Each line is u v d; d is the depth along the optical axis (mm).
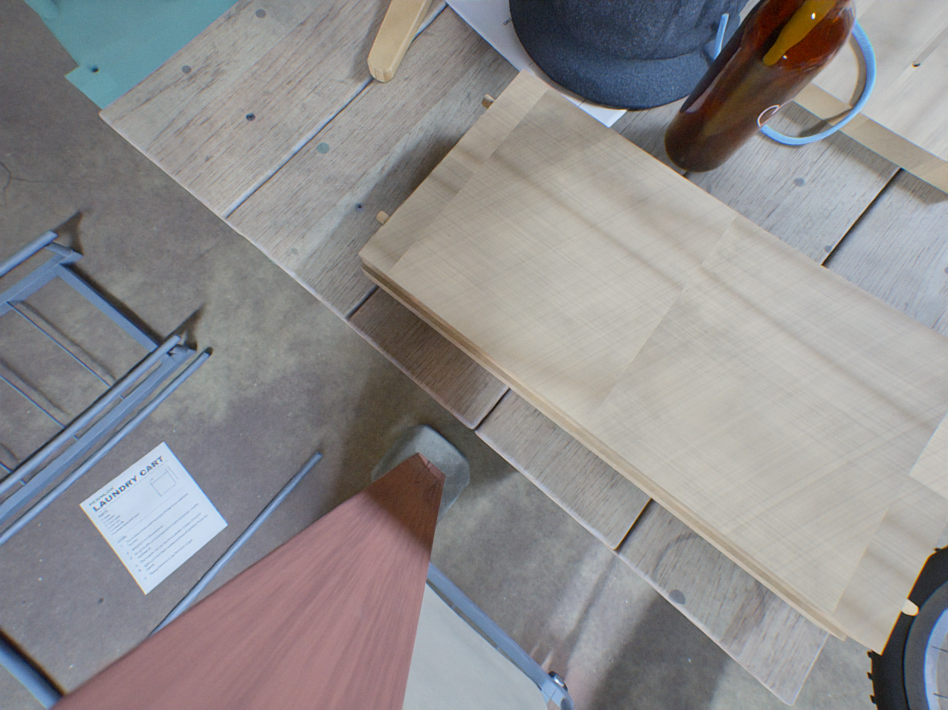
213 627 139
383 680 179
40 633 1011
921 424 283
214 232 1216
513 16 397
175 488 1074
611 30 365
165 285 1180
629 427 276
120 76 726
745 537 265
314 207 358
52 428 1096
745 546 264
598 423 276
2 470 1074
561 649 1032
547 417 329
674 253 302
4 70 1287
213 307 1172
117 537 1049
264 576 178
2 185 1219
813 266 303
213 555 1047
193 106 372
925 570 827
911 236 370
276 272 1199
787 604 309
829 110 383
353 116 377
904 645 790
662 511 318
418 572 312
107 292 1170
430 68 389
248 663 138
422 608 783
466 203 304
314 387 1137
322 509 1075
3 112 1262
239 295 1181
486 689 701
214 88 377
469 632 884
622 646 1038
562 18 377
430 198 304
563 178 311
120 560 1040
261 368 1142
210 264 1196
